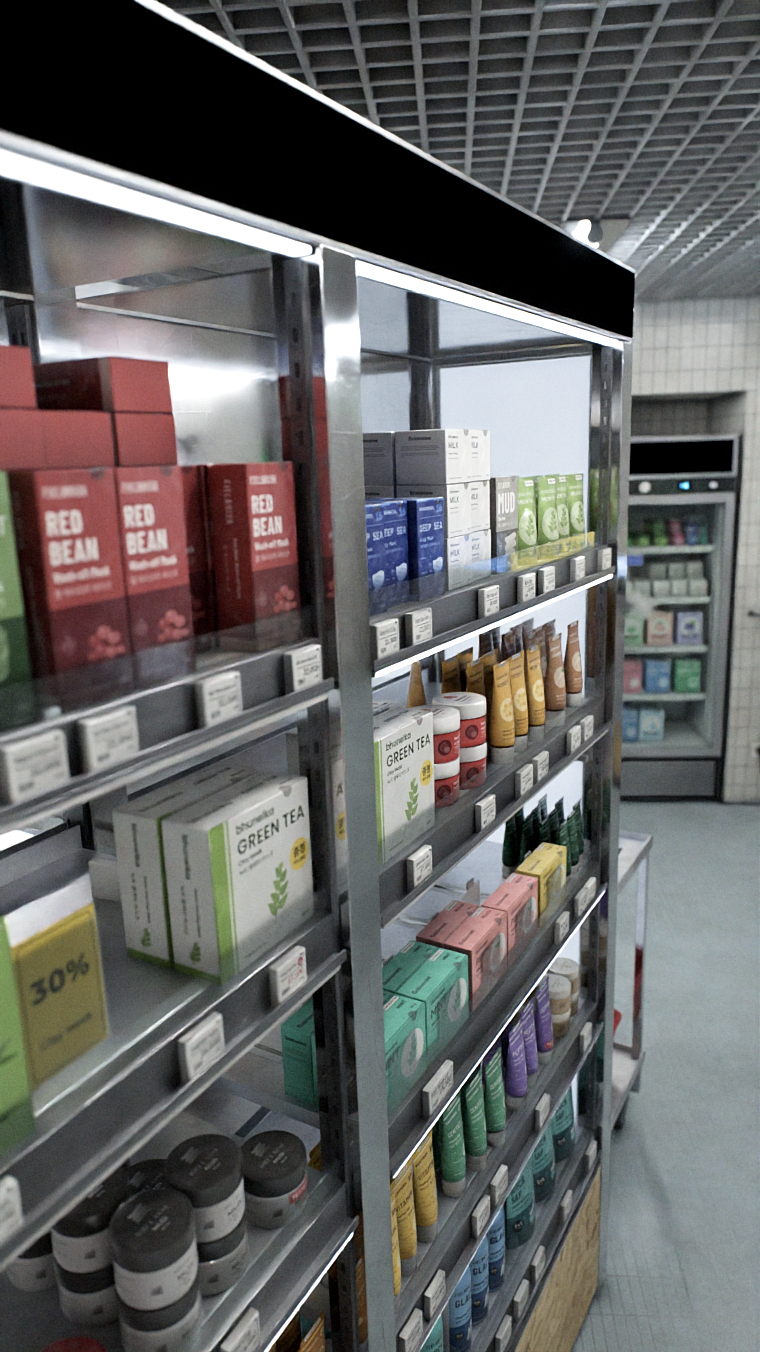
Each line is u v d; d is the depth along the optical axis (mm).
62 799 612
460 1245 1346
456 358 1742
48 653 633
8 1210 609
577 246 1347
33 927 942
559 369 1667
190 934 828
